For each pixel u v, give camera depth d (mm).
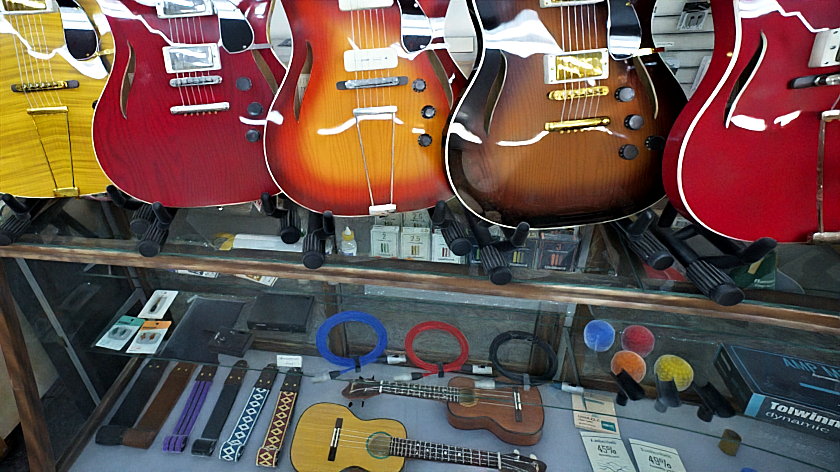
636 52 792
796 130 739
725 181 755
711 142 743
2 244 1023
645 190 843
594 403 1396
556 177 818
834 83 709
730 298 764
